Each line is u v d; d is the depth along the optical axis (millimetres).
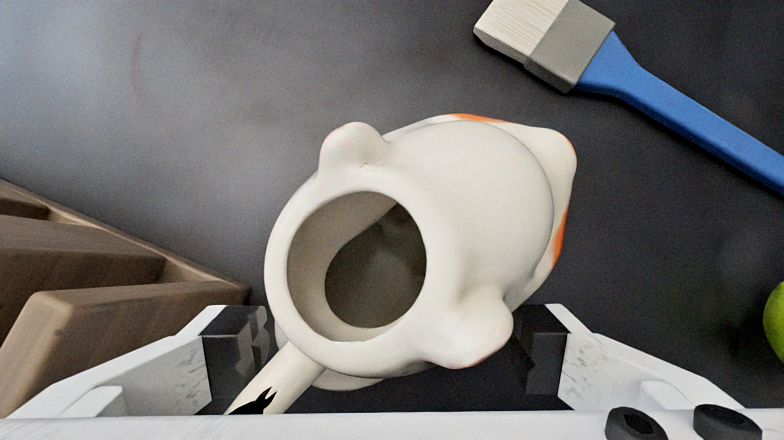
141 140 180
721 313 167
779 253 171
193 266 159
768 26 190
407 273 163
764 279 169
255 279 169
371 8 192
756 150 169
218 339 76
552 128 181
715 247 172
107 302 85
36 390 74
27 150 180
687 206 175
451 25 191
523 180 56
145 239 173
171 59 188
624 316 167
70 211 166
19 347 74
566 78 174
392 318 160
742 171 175
